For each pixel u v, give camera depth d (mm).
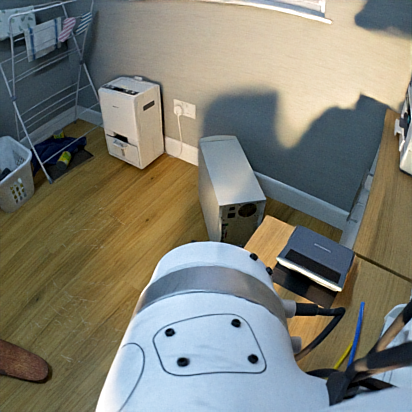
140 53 1574
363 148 1209
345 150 1272
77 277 1291
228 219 1199
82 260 1359
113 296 1238
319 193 1500
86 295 1229
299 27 1035
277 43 1140
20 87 1684
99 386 937
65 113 2174
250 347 90
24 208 1582
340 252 461
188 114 1663
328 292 454
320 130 1289
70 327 1110
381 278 475
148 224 1533
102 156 1933
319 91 1176
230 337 92
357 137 1197
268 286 138
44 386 885
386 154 756
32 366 900
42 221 1519
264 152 1547
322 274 404
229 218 1196
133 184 1743
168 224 1537
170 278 131
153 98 1596
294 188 1571
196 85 1519
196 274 128
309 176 1475
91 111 2162
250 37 1187
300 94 1237
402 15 754
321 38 1014
